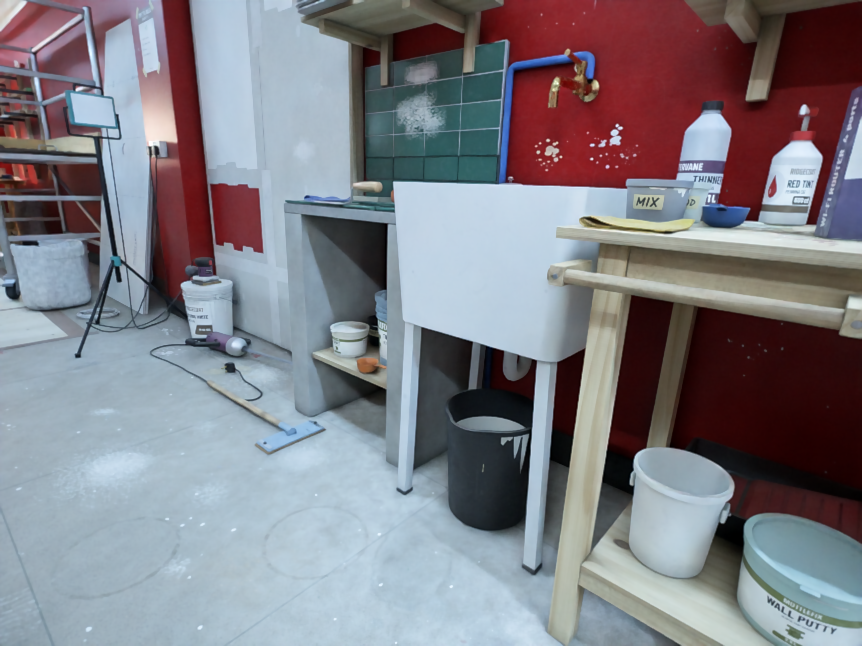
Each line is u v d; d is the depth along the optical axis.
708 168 0.979
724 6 0.920
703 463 0.887
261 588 1.036
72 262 3.091
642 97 1.175
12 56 5.295
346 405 1.898
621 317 0.739
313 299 1.680
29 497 1.301
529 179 1.421
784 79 0.991
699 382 1.217
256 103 2.205
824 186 0.982
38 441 1.573
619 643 0.937
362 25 1.541
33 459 1.474
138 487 1.358
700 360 1.205
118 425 1.690
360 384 1.947
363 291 1.848
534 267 0.910
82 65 3.831
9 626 0.931
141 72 2.680
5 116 5.219
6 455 1.490
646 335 1.282
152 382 2.051
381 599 1.019
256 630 0.939
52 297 3.027
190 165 2.621
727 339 1.156
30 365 2.188
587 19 1.224
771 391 1.116
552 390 0.989
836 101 0.945
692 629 0.749
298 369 1.770
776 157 0.940
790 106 0.993
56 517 1.229
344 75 1.783
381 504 1.320
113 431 1.649
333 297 1.744
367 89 1.759
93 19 3.479
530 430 1.146
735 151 1.071
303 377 1.757
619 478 1.411
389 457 1.505
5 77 5.113
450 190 0.997
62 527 1.195
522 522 1.267
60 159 3.332
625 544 0.919
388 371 1.425
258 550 1.142
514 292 0.955
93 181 4.237
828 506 0.997
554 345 0.937
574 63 1.267
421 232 1.082
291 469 1.466
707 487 0.881
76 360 2.264
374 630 0.948
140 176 2.982
